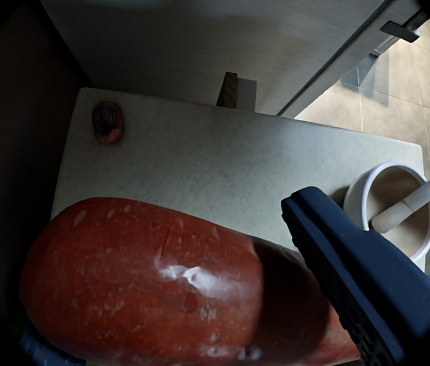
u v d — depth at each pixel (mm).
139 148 219
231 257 51
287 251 65
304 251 55
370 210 235
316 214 50
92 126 216
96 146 213
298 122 250
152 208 55
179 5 375
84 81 694
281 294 50
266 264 54
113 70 587
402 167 207
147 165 218
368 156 257
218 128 235
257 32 422
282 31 411
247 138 238
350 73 1439
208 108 237
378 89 1456
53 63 514
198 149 228
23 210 477
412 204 200
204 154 228
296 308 50
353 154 254
